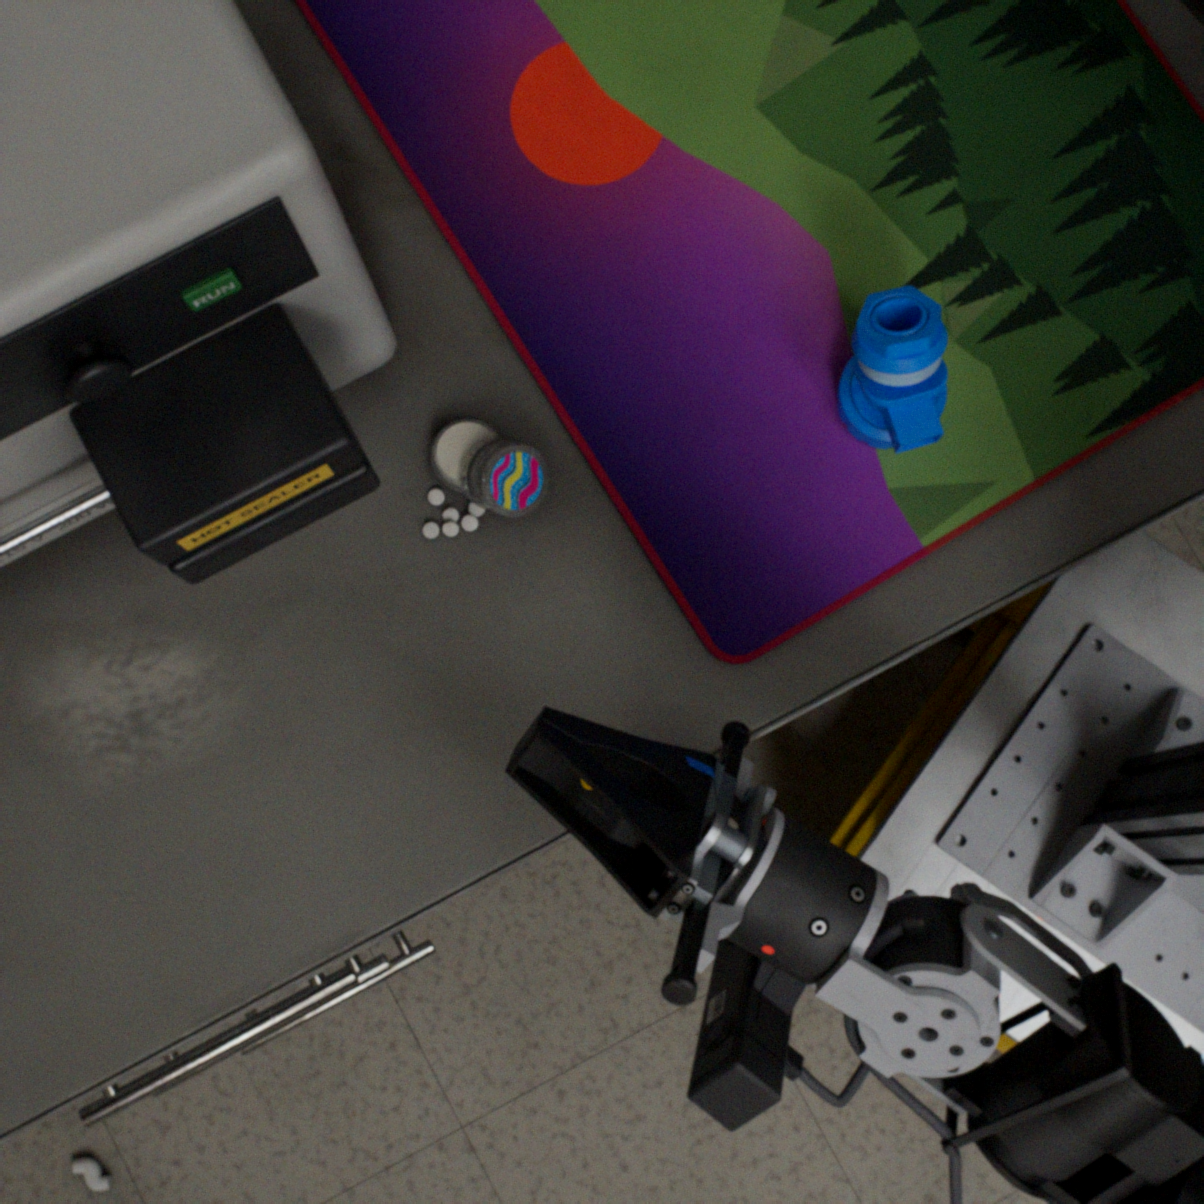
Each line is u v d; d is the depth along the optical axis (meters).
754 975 0.744
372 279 0.915
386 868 0.872
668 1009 1.741
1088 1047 0.712
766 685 0.881
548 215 0.913
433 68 0.926
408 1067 1.738
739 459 0.893
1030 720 1.291
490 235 0.912
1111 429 0.892
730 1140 1.722
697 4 0.928
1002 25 0.923
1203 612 1.310
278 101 0.647
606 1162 1.722
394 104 0.923
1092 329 0.899
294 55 0.933
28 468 0.778
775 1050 0.721
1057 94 0.917
